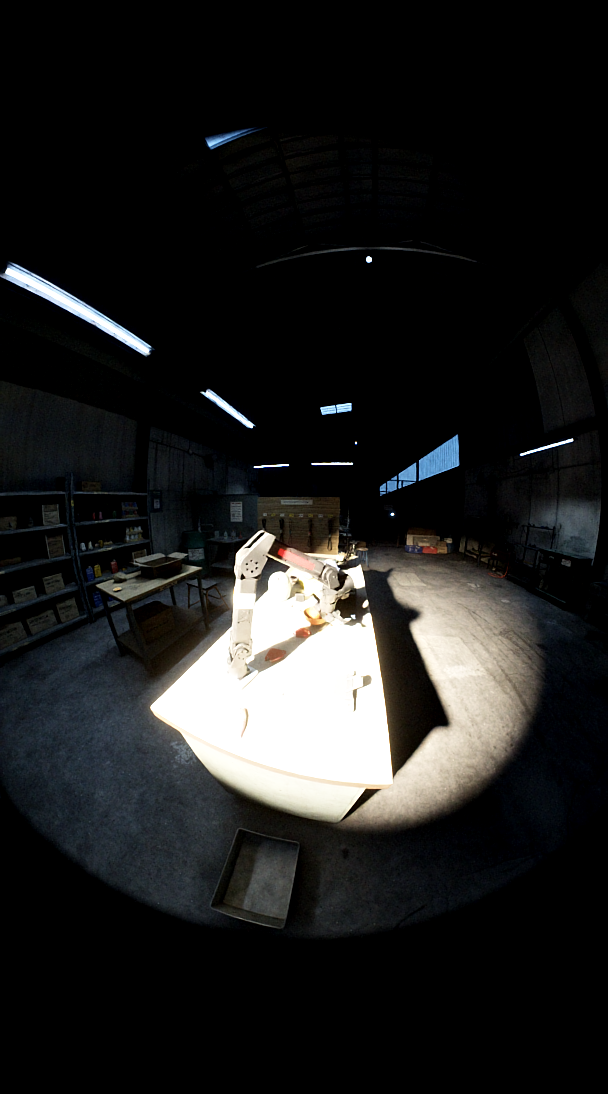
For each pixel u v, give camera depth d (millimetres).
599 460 1124
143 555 2457
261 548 440
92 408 1539
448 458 6751
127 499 2426
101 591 1116
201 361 3302
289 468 11013
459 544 6061
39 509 1111
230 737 294
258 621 808
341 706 391
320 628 774
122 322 1368
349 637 708
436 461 7967
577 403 1255
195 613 1885
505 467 3604
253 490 6972
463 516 5870
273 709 388
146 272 1153
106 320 505
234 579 3387
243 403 5562
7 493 605
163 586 1347
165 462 3122
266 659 574
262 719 355
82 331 882
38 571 1096
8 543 746
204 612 1881
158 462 2959
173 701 352
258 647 636
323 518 3413
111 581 1227
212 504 3883
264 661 567
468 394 4642
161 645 1285
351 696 414
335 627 781
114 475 2139
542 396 1973
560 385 1466
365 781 206
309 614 851
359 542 6898
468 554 5466
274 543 471
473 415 4634
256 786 346
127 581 1287
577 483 1628
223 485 5144
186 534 3322
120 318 1302
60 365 877
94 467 1795
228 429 4978
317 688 451
